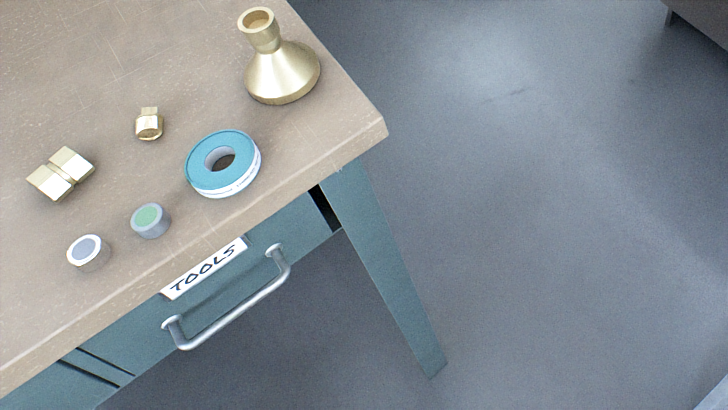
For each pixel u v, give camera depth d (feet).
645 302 4.394
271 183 1.777
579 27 6.021
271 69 1.884
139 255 1.642
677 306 4.379
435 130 5.271
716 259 4.595
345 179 2.097
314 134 1.881
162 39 2.109
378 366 4.115
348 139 1.874
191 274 1.826
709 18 5.399
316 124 1.904
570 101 5.473
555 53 5.814
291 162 1.821
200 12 2.189
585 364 4.136
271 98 1.904
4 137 1.862
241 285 2.041
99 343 1.741
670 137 5.252
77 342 1.585
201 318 1.997
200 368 4.095
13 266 1.619
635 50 5.847
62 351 1.568
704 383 4.072
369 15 6.089
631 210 4.832
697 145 5.206
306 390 4.021
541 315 4.331
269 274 2.115
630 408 3.976
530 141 5.213
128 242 1.663
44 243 1.659
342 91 1.983
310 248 2.195
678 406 3.986
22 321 1.534
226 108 1.937
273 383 4.044
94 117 1.910
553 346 4.205
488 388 4.040
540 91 5.538
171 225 1.695
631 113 5.401
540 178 4.998
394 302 2.962
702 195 4.919
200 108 1.936
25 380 1.539
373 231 2.431
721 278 4.506
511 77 5.632
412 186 4.941
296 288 4.429
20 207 1.722
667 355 4.177
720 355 4.180
